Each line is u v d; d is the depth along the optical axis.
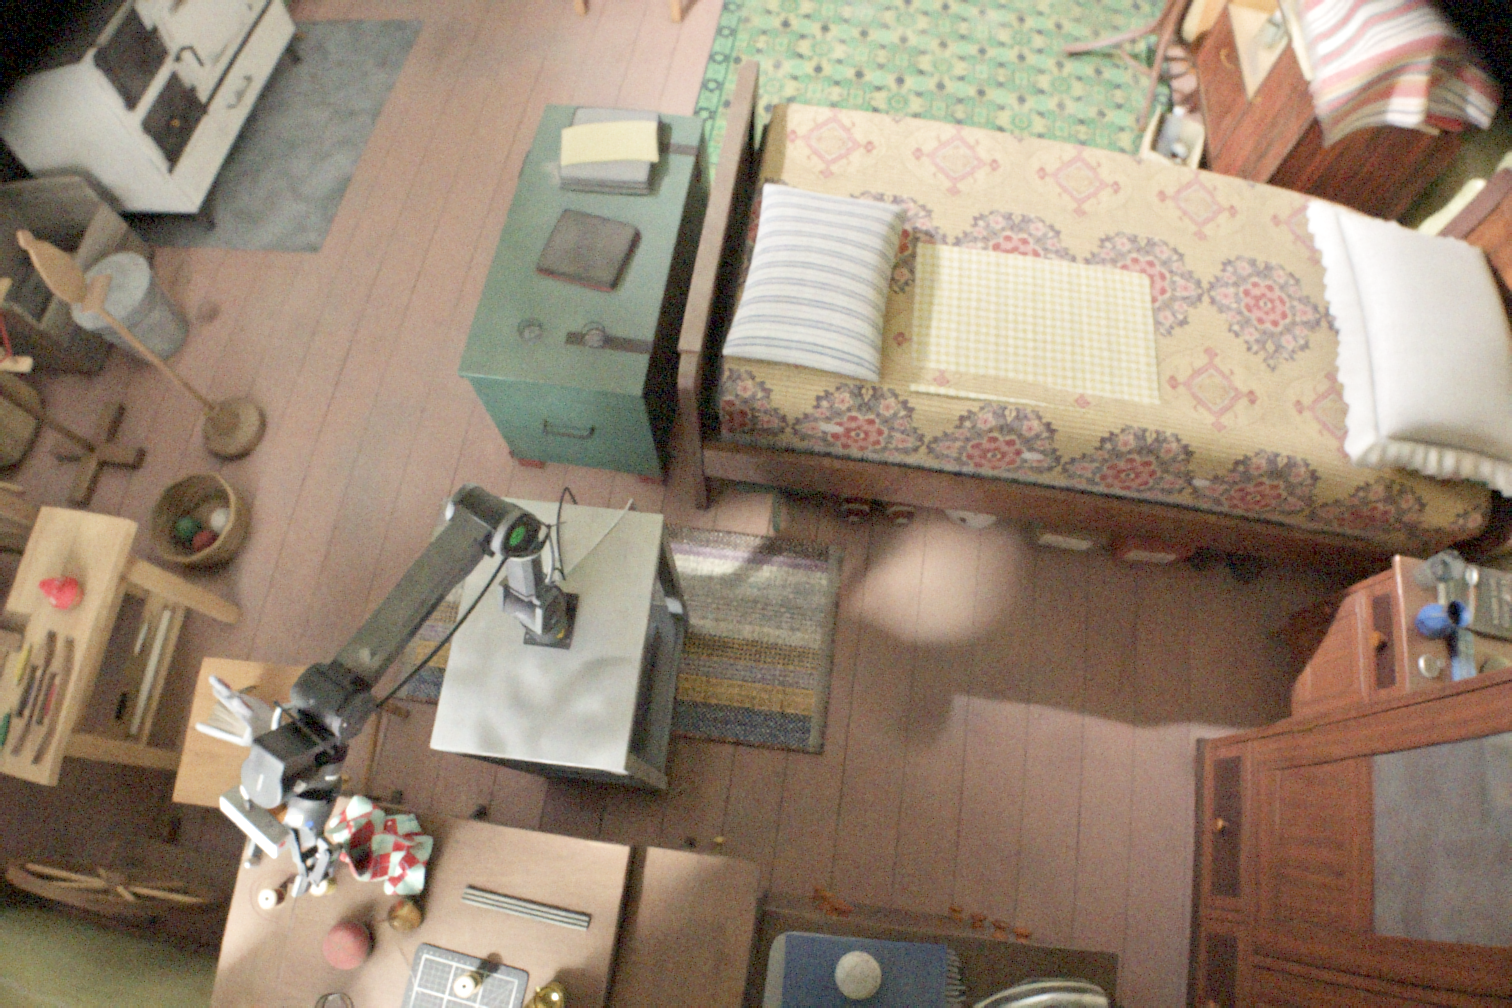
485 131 2.588
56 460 2.232
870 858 1.958
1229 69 2.292
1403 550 1.806
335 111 2.618
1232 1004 1.622
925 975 1.224
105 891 1.526
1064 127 2.627
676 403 2.230
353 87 2.651
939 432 1.693
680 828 1.971
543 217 1.877
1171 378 1.687
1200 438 1.634
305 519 2.185
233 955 1.170
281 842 0.813
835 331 1.589
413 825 1.193
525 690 1.310
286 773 0.785
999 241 1.779
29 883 1.342
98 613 1.573
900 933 1.258
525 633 1.331
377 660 0.849
